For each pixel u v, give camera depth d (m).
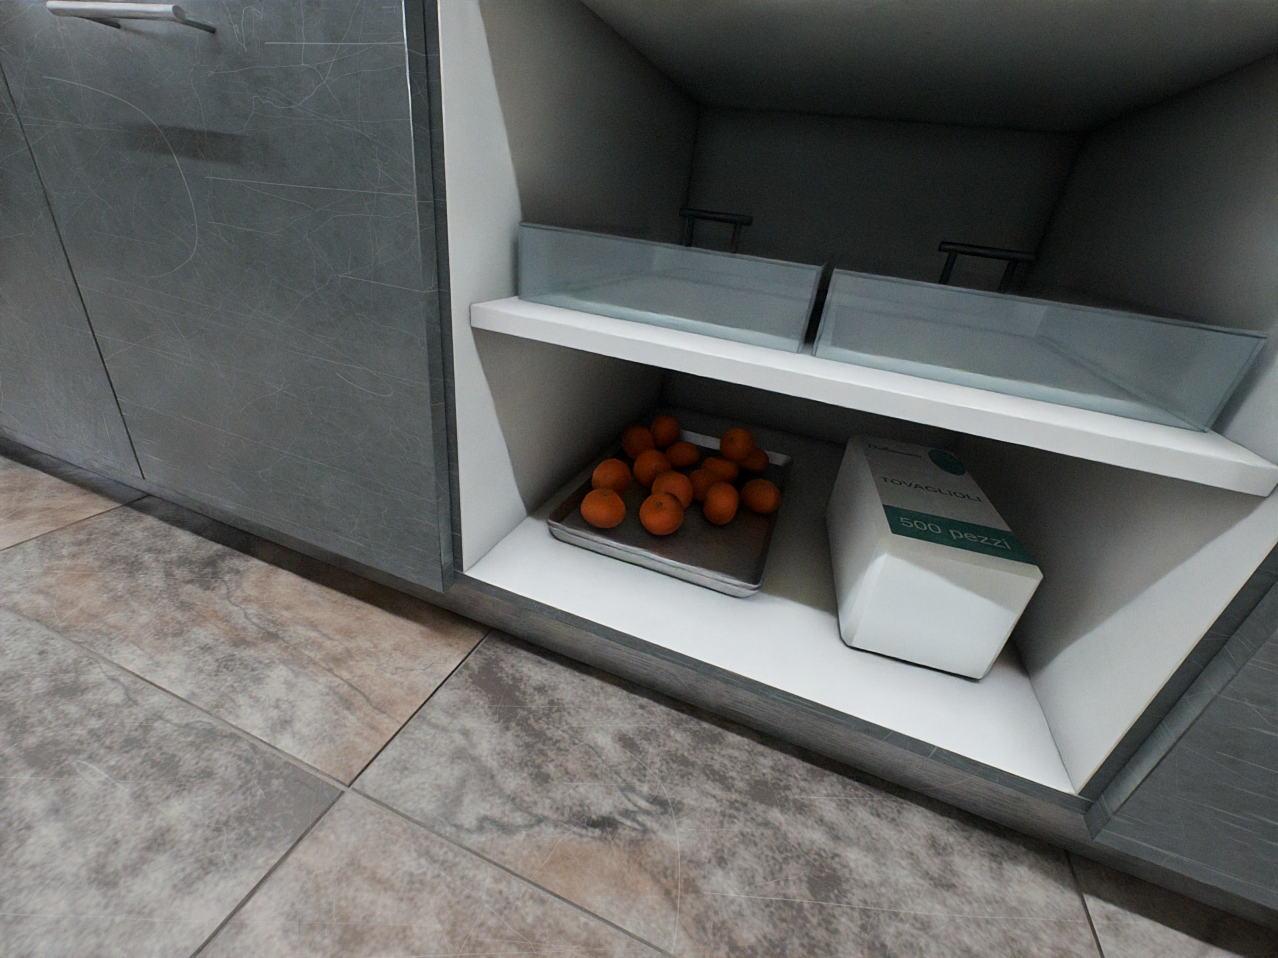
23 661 0.512
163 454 0.598
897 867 0.438
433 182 0.377
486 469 0.518
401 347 0.419
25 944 0.335
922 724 0.428
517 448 0.565
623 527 0.617
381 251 0.391
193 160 0.419
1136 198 0.528
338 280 0.415
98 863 0.377
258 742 0.472
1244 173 0.386
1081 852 0.463
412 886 0.387
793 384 0.364
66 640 0.543
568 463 0.706
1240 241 0.372
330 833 0.411
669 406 1.053
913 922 0.404
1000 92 0.567
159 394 0.556
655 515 0.592
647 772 0.486
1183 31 0.372
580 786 0.467
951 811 0.487
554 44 0.449
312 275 0.423
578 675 0.576
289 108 0.372
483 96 0.386
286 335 0.458
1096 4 0.350
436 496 0.471
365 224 0.387
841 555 0.570
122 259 0.494
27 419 0.676
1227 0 0.324
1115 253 0.540
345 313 0.426
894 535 0.443
